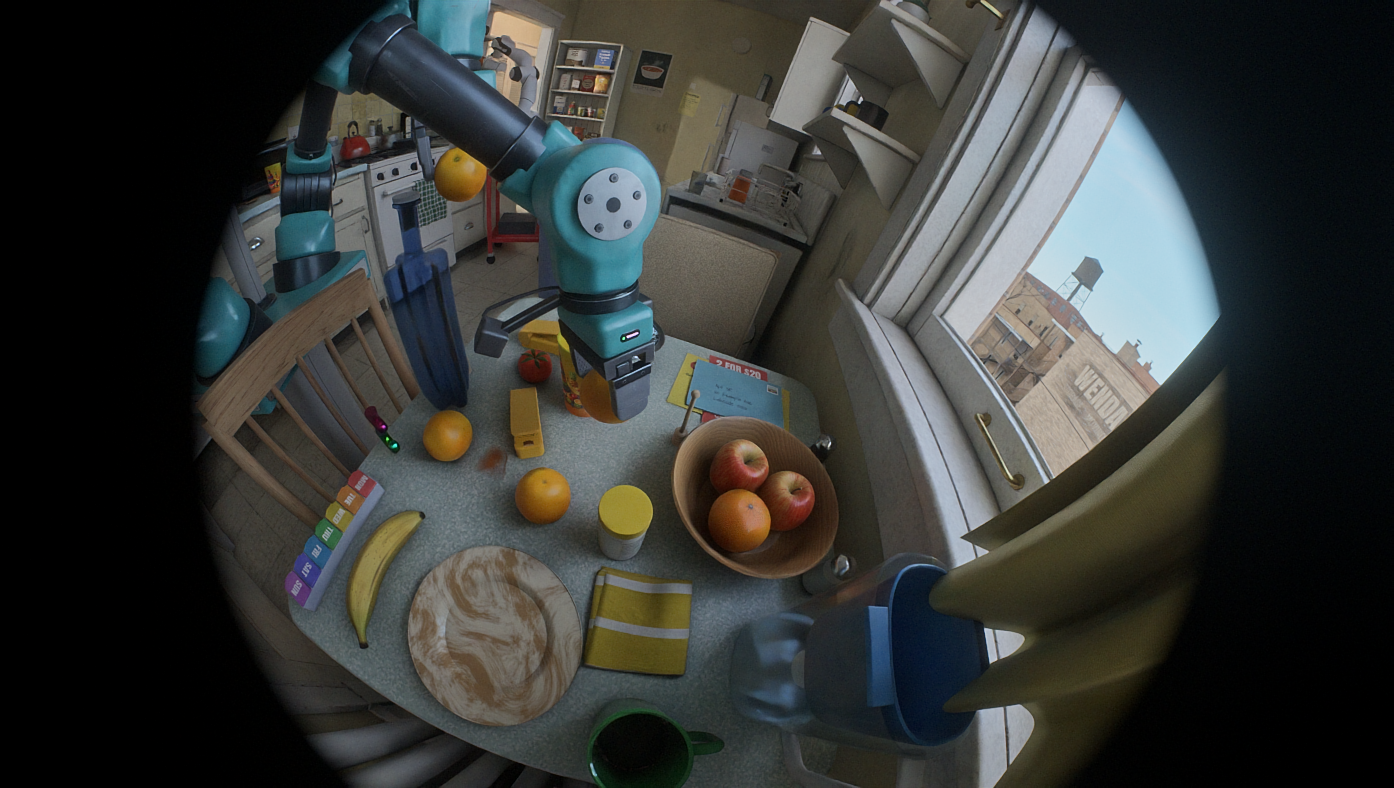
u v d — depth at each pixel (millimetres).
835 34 1050
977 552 246
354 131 770
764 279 832
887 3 255
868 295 607
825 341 813
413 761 127
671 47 2088
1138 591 76
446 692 173
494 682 207
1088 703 69
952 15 305
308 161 213
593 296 231
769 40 1951
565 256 200
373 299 391
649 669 263
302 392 369
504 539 312
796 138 2001
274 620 287
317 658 328
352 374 1026
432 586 234
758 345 1635
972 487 316
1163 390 72
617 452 444
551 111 2448
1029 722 121
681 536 390
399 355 493
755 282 838
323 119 180
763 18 1772
